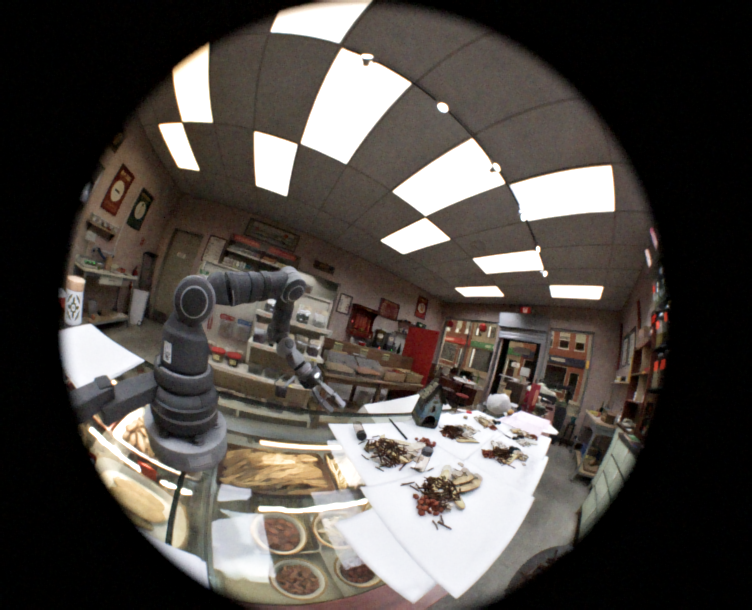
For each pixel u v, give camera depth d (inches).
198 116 23.11
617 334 43.15
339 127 44.02
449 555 3.55
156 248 80.64
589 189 17.54
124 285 49.33
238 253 114.55
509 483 9.60
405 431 21.10
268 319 71.96
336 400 16.38
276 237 136.31
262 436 12.69
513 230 65.21
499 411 32.82
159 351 59.59
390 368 102.03
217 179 75.81
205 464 5.78
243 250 117.66
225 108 26.18
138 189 31.69
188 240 100.35
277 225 135.66
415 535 5.64
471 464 14.08
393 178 66.62
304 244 148.47
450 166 49.42
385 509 8.00
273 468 13.28
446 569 2.51
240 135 44.18
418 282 195.06
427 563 3.27
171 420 5.00
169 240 87.51
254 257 121.11
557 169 23.32
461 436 20.33
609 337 51.24
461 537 4.84
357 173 68.69
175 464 4.14
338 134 47.48
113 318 33.94
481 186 51.70
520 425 25.92
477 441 19.44
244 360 67.47
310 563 4.66
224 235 114.72
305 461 18.19
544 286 92.46
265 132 45.27
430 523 6.62
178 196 82.17
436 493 9.13
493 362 154.28
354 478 16.70
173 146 32.52
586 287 59.50
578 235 38.36
